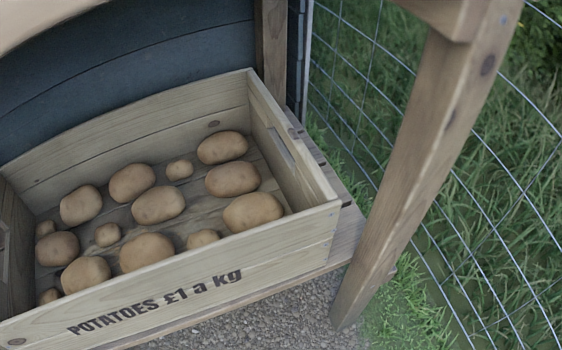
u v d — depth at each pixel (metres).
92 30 0.412
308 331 0.763
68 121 0.534
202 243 0.488
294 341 0.751
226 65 0.608
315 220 0.385
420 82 0.238
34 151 0.435
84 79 0.484
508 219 0.843
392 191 0.347
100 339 0.421
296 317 0.780
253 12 0.524
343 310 0.651
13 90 0.405
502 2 0.136
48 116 0.498
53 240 0.462
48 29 0.361
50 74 0.431
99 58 0.464
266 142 0.550
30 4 0.061
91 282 0.438
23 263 0.448
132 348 0.728
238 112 0.582
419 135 0.270
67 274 0.431
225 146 0.562
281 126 0.443
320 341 0.752
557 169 0.857
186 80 0.598
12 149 0.497
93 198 0.515
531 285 0.750
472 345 0.685
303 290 0.814
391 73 1.185
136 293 0.359
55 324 0.338
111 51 0.466
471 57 0.177
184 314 0.459
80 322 0.359
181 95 0.500
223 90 0.528
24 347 0.349
